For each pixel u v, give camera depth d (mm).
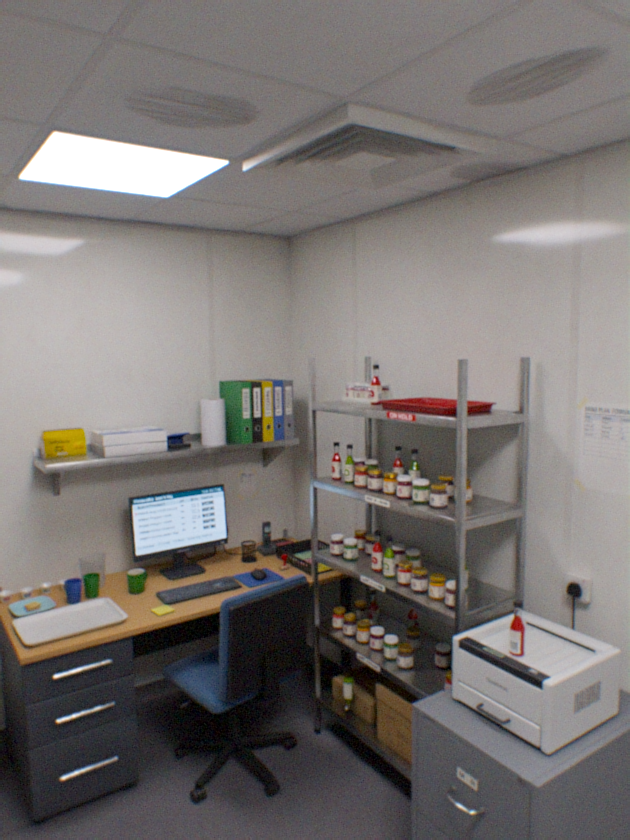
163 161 2092
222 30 1250
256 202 2728
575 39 1310
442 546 2765
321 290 3370
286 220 3122
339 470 2843
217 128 1806
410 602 2389
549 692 1720
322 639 3625
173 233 3213
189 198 2632
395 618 3069
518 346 2355
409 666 2541
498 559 2511
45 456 2846
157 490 3284
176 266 3237
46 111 1658
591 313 2104
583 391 2149
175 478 3334
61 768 2467
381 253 2950
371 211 2945
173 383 3282
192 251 3278
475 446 2565
